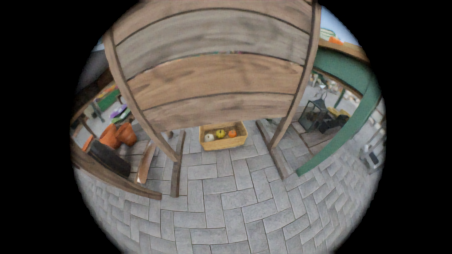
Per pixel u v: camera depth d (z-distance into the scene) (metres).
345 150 0.584
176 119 0.353
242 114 0.396
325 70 0.223
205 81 0.266
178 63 0.202
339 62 0.131
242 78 0.277
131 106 0.233
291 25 0.127
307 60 0.209
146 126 0.322
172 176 0.514
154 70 0.192
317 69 0.290
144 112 0.286
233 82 0.285
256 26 0.145
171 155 0.520
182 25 0.118
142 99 0.245
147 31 0.091
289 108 0.408
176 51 0.173
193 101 0.312
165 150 0.473
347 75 0.122
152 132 0.355
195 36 0.154
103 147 0.168
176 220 0.351
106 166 0.163
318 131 0.534
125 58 0.115
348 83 0.132
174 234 0.285
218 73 0.254
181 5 0.067
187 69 0.224
